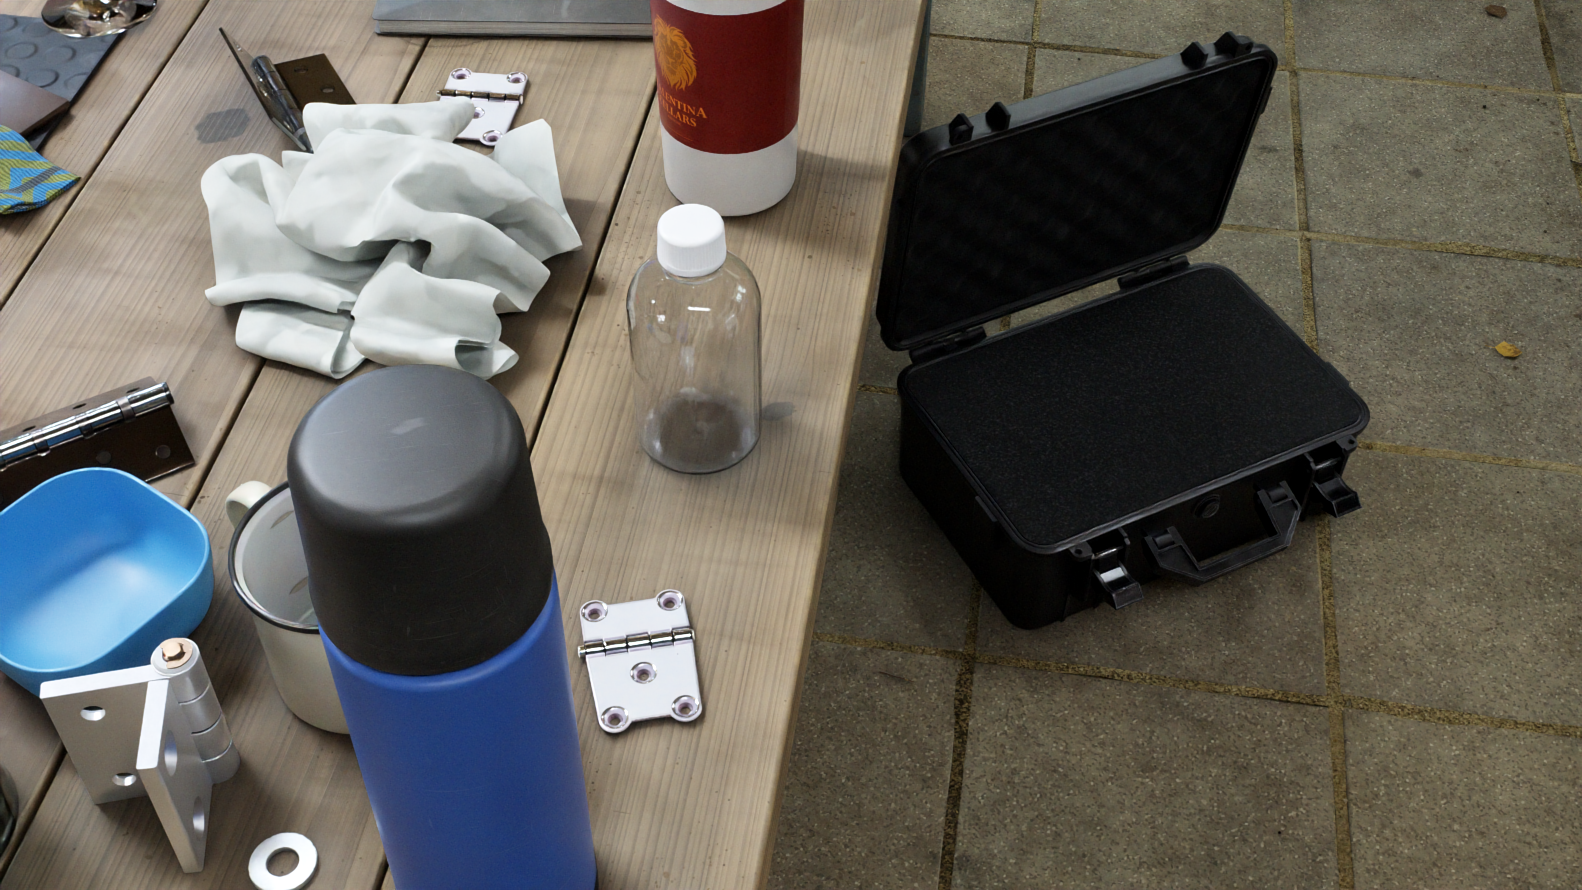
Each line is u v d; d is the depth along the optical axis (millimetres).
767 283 964
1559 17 2567
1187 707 1744
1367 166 2327
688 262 786
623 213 1003
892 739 1717
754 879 719
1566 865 1628
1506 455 1977
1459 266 2195
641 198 1012
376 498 504
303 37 1118
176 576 811
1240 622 1817
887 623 1813
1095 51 2500
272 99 1037
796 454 878
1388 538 1895
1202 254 2206
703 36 911
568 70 1097
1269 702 1749
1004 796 1674
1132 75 1736
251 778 750
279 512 757
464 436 520
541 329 938
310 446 517
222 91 1079
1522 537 1897
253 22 1129
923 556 1873
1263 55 1770
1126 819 1659
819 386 910
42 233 988
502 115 1059
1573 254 2211
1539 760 1705
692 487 863
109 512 822
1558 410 2026
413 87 1084
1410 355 2085
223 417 892
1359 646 1797
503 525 520
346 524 502
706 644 798
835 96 1080
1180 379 1859
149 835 731
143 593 809
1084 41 2519
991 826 1653
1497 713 1743
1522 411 2024
